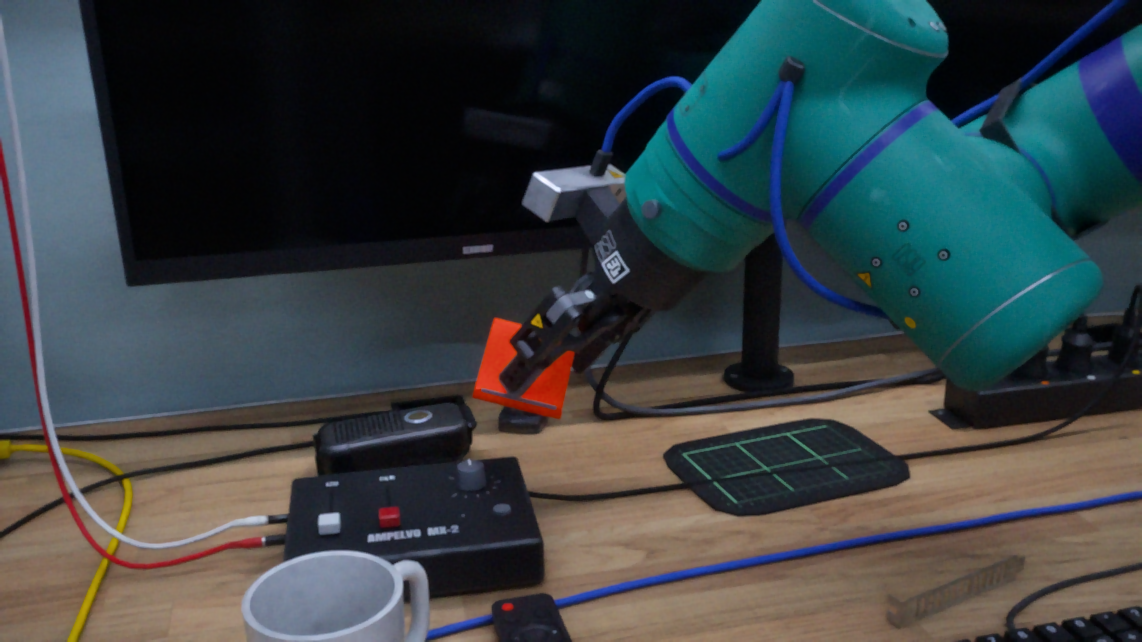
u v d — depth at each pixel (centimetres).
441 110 85.0
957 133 61.4
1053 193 65.7
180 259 84.1
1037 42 94.9
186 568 77.7
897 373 108.7
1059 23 94.8
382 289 106.7
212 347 104.6
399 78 83.5
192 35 79.2
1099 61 67.0
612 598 73.0
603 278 72.1
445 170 86.6
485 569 72.9
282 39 80.6
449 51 83.7
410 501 78.2
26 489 89.5
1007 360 58.6
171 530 82.7
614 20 85.8
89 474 91.7
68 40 93.3
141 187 81.7
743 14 88.1
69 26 93.0
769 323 103.9
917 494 85.6
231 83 80.8
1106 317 122.8
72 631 70.1
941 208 58.9
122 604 73.7
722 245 67.8
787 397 103.7
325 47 81.5
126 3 77.5
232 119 81.6
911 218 59.3
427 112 84.8
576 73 86.5
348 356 108.1
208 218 83.5
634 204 68.8
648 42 87.0
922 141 59.9
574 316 70.3
